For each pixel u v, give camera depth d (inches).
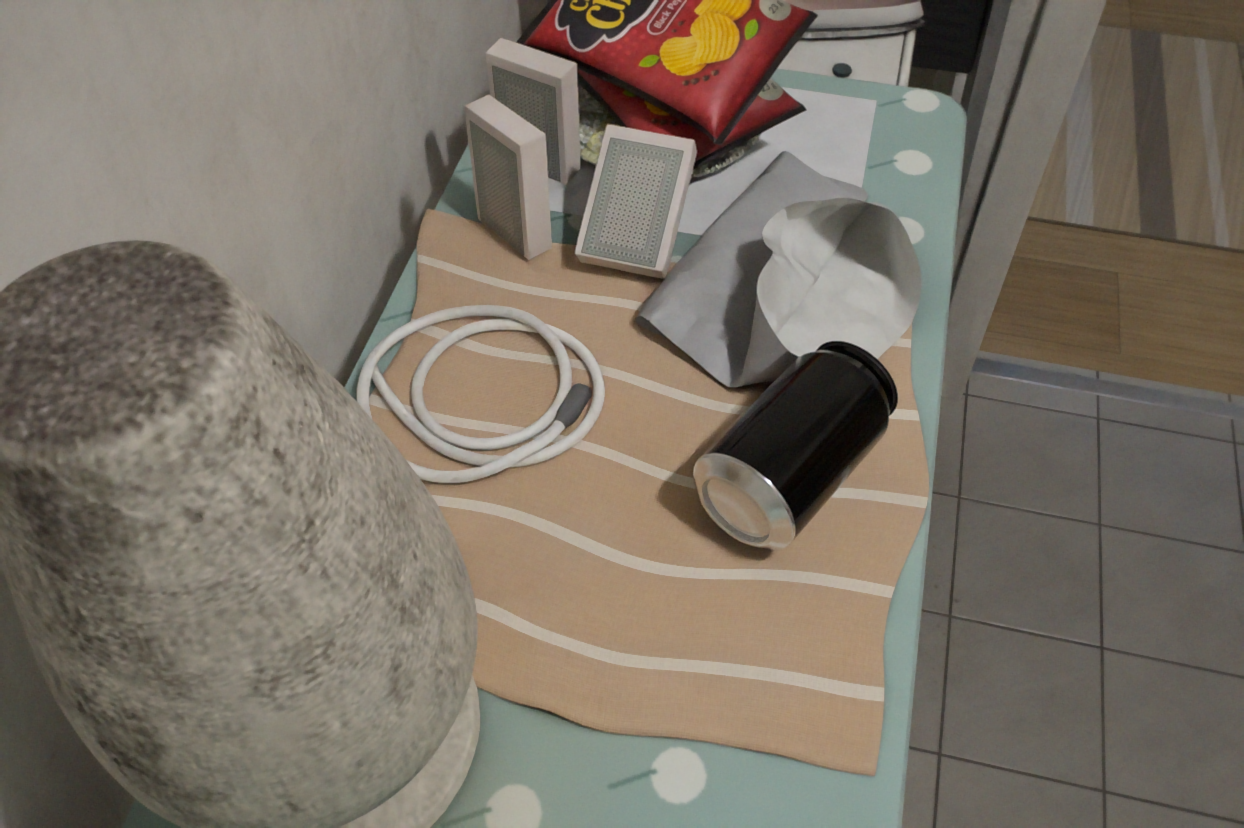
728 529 24.82
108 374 12.66
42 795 22.03
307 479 14.13
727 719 22.67
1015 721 59.16
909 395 27.63
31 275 13.63
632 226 29.49
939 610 63.13
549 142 31.58
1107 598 63.55
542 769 22.09
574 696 22.94
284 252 27.66
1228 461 69.28
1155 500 67.55
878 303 29.43
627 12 30.33
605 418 27.35
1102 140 87.66
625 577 24.67
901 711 22.79
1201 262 79.76
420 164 35.46
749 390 27.86
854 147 33.49
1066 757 57.98
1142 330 75.86
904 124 34.16
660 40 29.87
